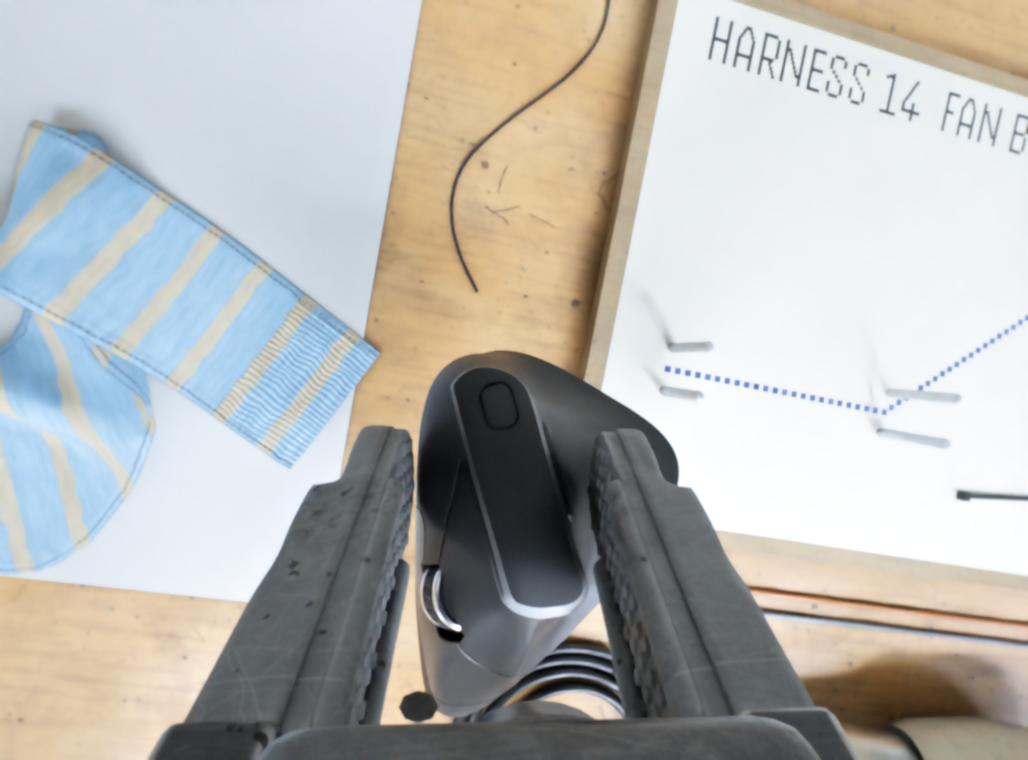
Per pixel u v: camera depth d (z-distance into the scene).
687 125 0.241
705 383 0.253
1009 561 0.288
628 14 0.246
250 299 0.228
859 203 0.258
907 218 0.262
